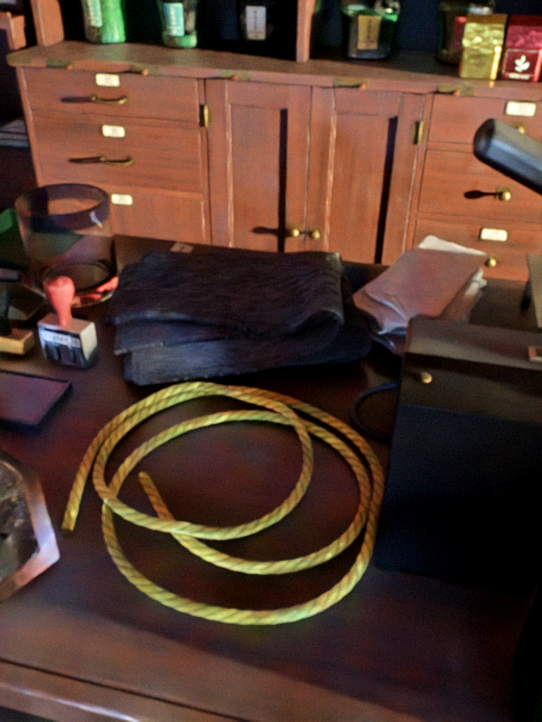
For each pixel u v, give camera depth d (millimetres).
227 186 1798
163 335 592
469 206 1677
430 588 408
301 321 584
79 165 1866
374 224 1768
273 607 395
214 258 699
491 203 1660
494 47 1521
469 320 668
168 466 492
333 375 588
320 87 1603
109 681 357
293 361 568
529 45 1505
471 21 1509
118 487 467
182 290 642
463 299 659
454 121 1575
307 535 440
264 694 352
